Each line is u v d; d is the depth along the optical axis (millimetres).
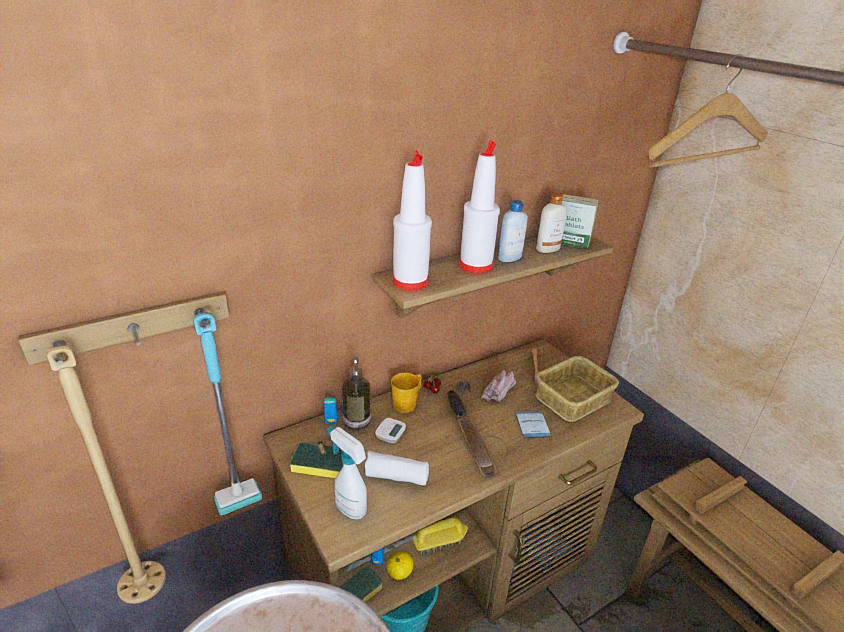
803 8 1382
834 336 1500
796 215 1509
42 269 1028
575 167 1632
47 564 1325
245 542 1641
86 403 1121
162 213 1092
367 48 1151
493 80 1347
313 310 1384
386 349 1576
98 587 1436
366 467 1347
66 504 1277
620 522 2216
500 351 1851
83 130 961
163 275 1149
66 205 1000
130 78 962
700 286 1807
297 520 1419
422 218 1290
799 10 1390
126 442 1284
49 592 1364
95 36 910
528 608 1899
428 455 1443
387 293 1372
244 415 1424
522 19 1310
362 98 1196
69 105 934
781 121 1485
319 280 1353
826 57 1365
